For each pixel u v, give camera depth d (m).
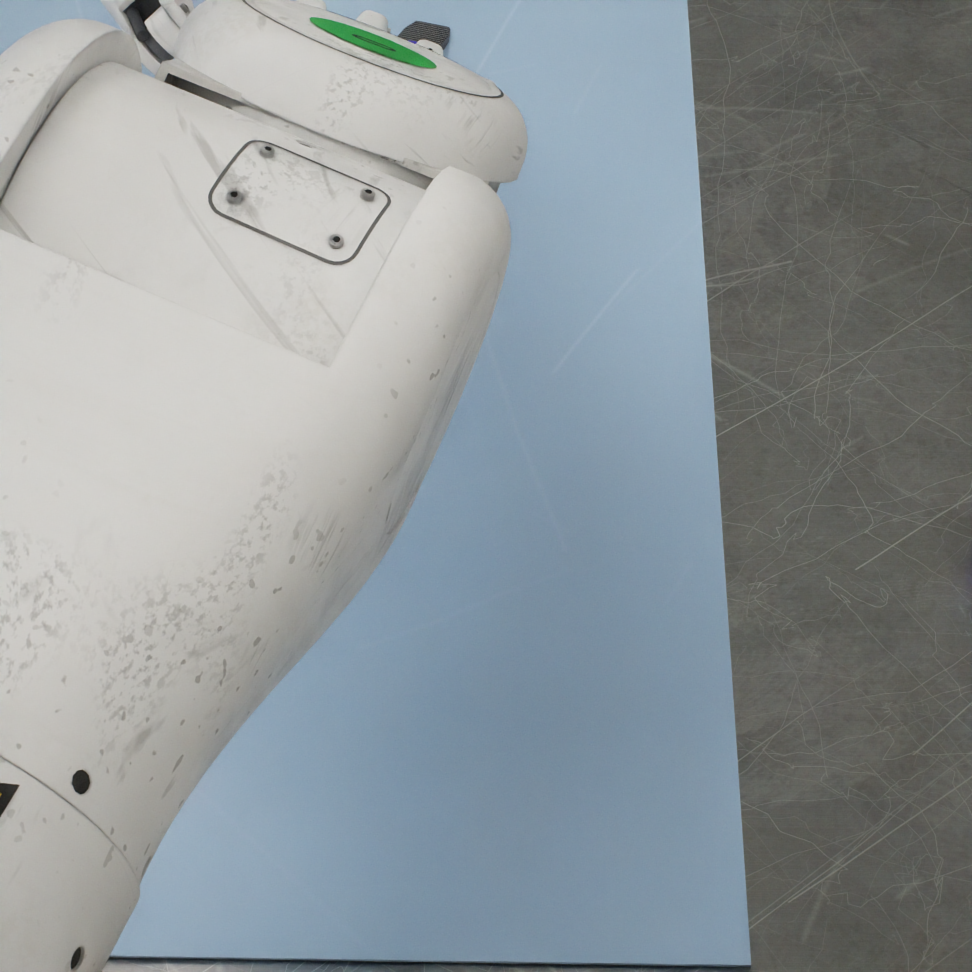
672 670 0.664
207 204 0.413
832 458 0.723
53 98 0.418
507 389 0.744
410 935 0.604
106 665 0.374
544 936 0.603
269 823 0.629
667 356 0.753
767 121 0.840
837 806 0.633
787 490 0.714
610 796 0.634
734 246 0.793
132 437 0.386
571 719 0.652
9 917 0.355
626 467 0.719
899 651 0.670
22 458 0.383
